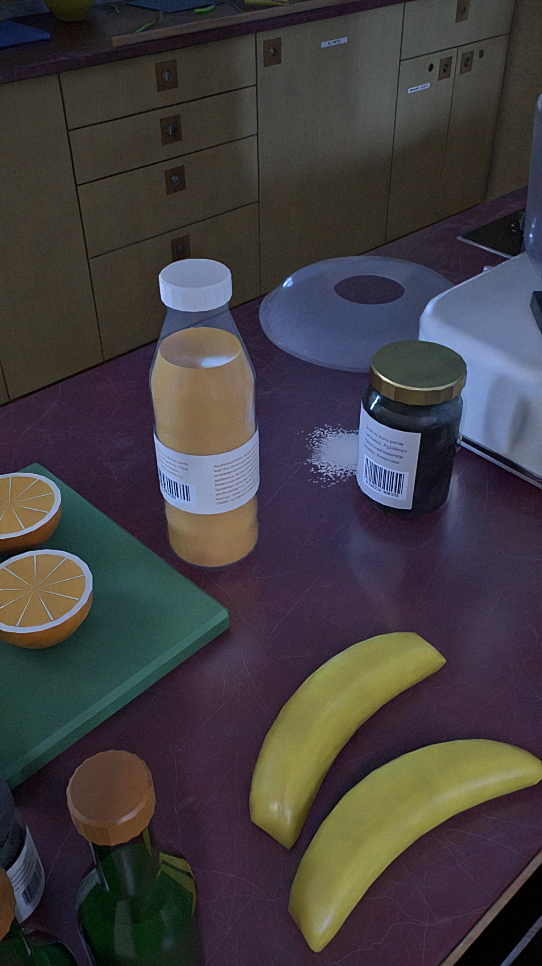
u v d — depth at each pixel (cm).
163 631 57.5
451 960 43.0
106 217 224.0
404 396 61.4
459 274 104.7
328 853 44.1
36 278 218.3
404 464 64.6
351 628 60.2
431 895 45.5
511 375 67.0
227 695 55.8
